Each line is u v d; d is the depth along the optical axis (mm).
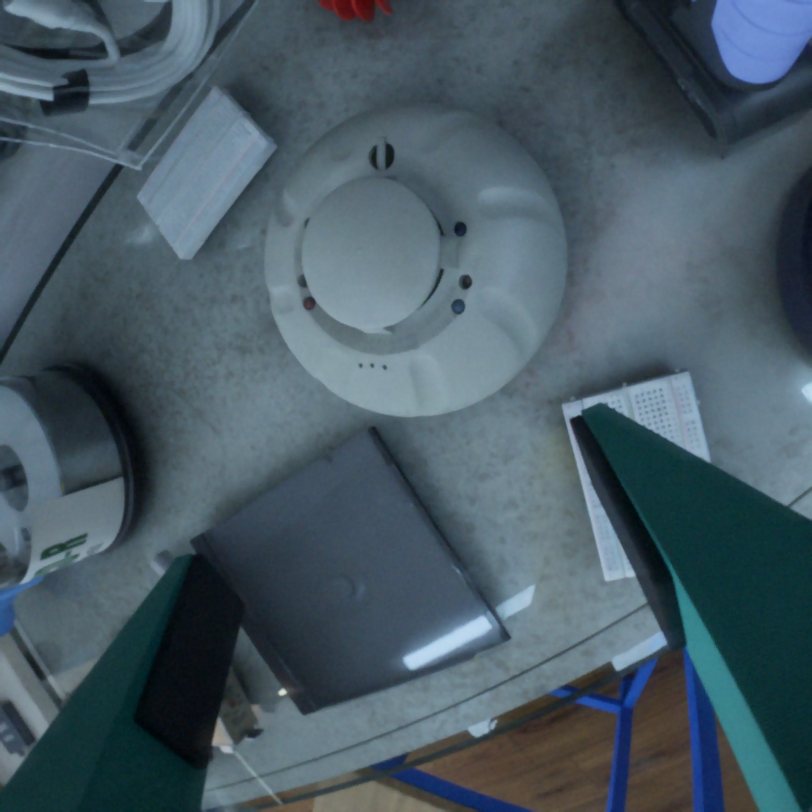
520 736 1250
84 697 58
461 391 227
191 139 297
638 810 1133
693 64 184
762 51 142
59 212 378
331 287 216
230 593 86
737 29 140
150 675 61
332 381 246
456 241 215
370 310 212
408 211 206
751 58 149
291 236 240
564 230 228
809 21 120
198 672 69
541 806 1229
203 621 76
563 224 229
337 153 234
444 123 224
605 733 1172
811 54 164
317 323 236
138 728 55
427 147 220
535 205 216
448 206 217
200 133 296
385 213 207
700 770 499
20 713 592
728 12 138
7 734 586
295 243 239
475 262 212
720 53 163
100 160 369
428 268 205
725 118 178
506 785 1264
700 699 632
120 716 54
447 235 218
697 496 53
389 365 226
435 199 219
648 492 57
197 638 72
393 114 230
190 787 56
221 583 85
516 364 226
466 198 213
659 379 218
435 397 231
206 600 79
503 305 214
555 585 254
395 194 208
